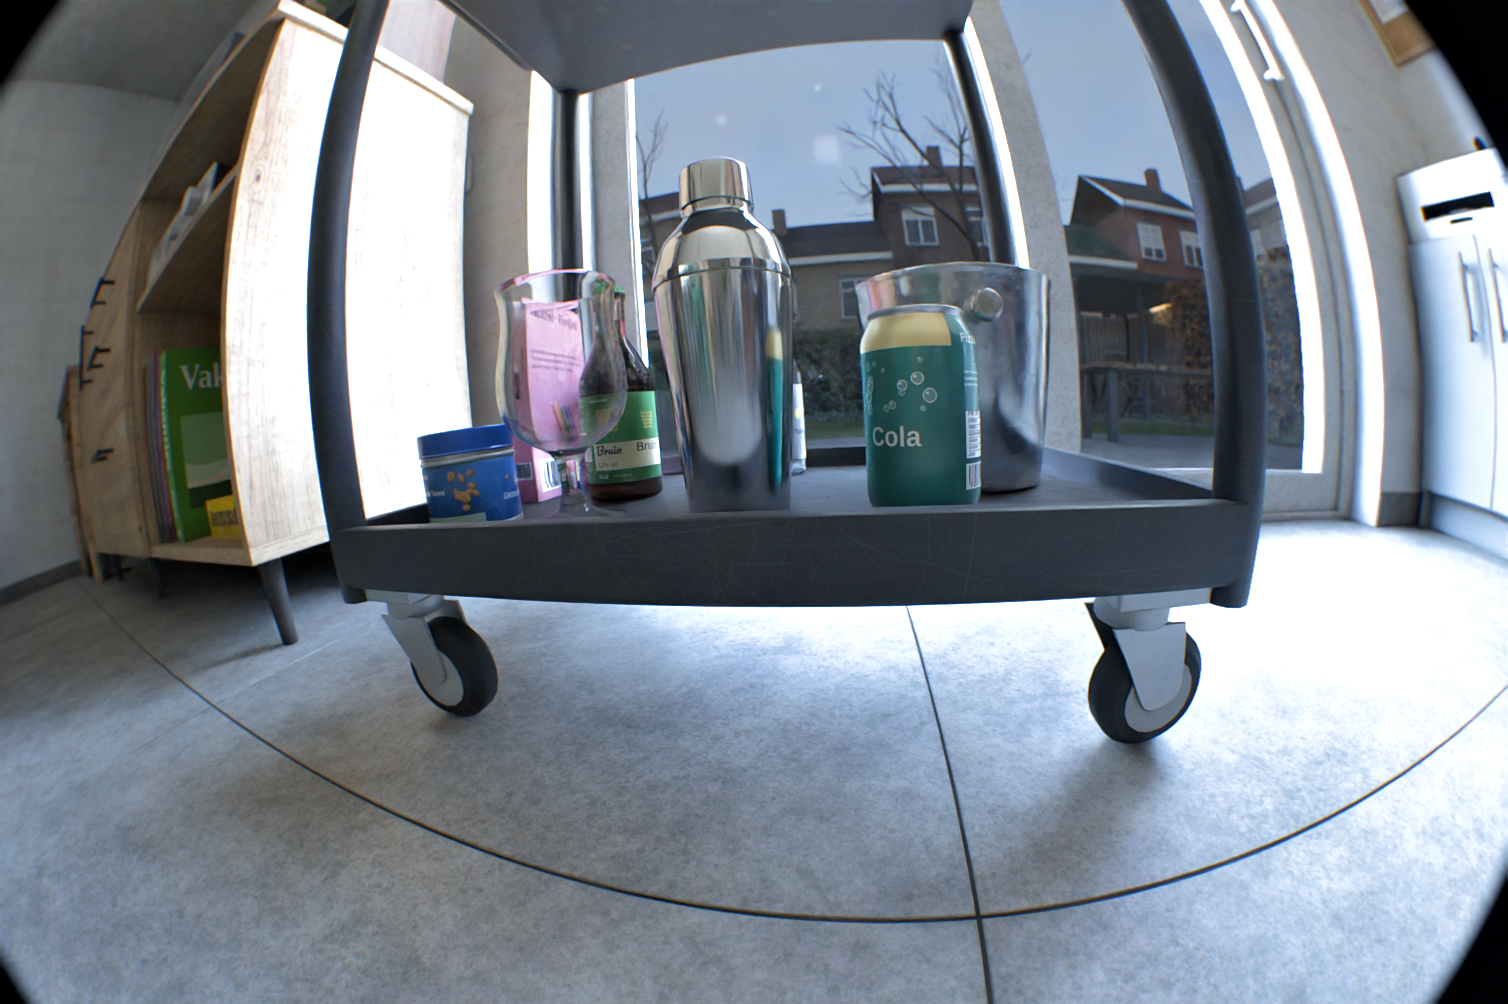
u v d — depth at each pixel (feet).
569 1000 0.396
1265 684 0.694
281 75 0.835
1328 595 0.923
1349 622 0.735
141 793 0.487
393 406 1.799
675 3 1.185
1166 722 0.647
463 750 0.905
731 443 0.876
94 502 1.999
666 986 0.426
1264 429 0.455
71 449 2.713
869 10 1.217
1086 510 0.559
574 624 1.591
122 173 2.423
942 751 0.824
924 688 1.047
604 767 0.869
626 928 0.514
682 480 1.752
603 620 1.613
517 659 1.342
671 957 0.469
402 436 1.860
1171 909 0.355
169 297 1.368
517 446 1.471
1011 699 0.942
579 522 0.726
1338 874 0.212
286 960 0.326
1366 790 0.286
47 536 2.443
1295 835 0.332
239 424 1.094
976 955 0.410
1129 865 0.456
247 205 0.940
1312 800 0.361
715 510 0.922
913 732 0.896
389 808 0.701
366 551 0.859
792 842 0.661
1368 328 1.176
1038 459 1.089
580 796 0.785
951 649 1.207
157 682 0.971
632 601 0.736
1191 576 0.533
